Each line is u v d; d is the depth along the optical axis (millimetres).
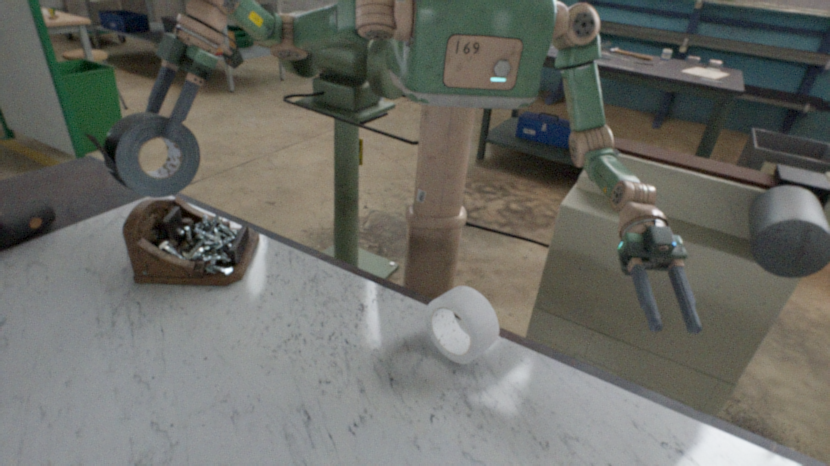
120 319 756
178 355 704
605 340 1492
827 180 1220
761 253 1081
